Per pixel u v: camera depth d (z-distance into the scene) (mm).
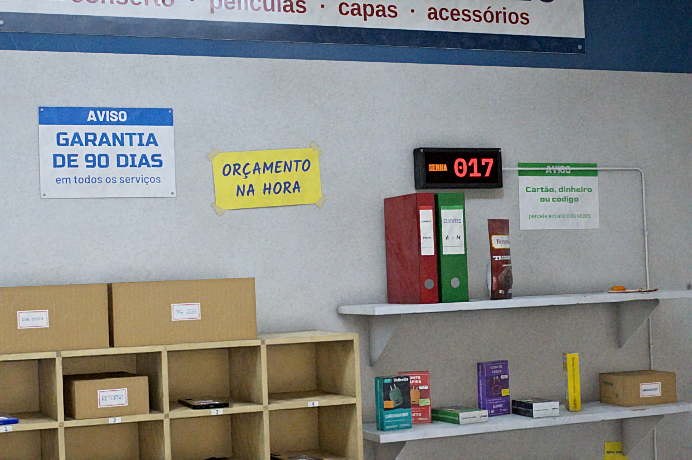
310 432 2827
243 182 2799
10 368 2570
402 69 2973
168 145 2734
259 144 2821
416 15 2991
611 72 3212
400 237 2820
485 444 3015
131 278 2690
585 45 3184
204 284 2529
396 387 2739
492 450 3022
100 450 2636
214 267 2765
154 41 2735
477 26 3056
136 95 2713
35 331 2389
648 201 3239
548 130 3128
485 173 3006
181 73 2756
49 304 2403
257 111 2823
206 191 2766
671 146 3277
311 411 2830
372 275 2917
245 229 2798
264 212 2818
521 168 3076
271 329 2812
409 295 2781
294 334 2704
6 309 2367
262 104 2828
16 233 2598
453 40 3028
